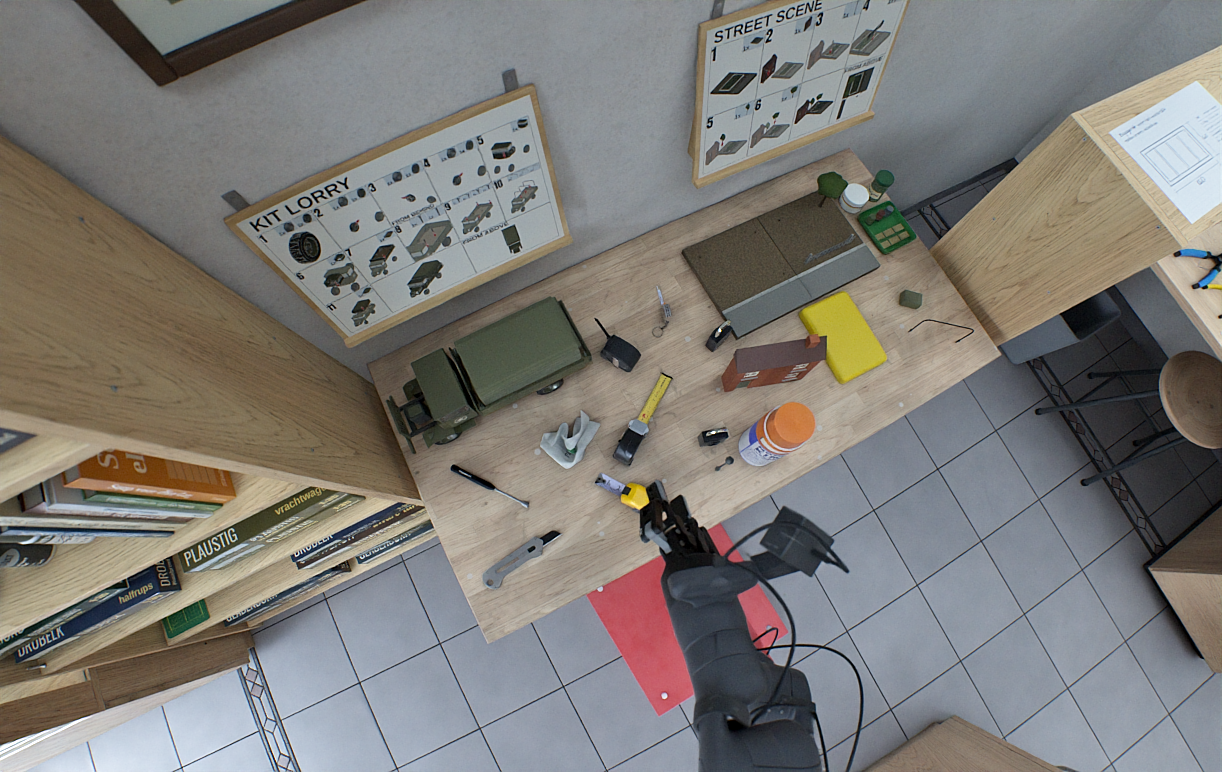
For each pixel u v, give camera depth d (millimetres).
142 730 1577
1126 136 827
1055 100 1755
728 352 1170
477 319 1183
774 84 888
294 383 803
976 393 1949
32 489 493
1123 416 1933
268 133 570
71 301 418
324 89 558
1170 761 1589
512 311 1189
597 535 1063
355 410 1021
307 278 768
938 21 990
